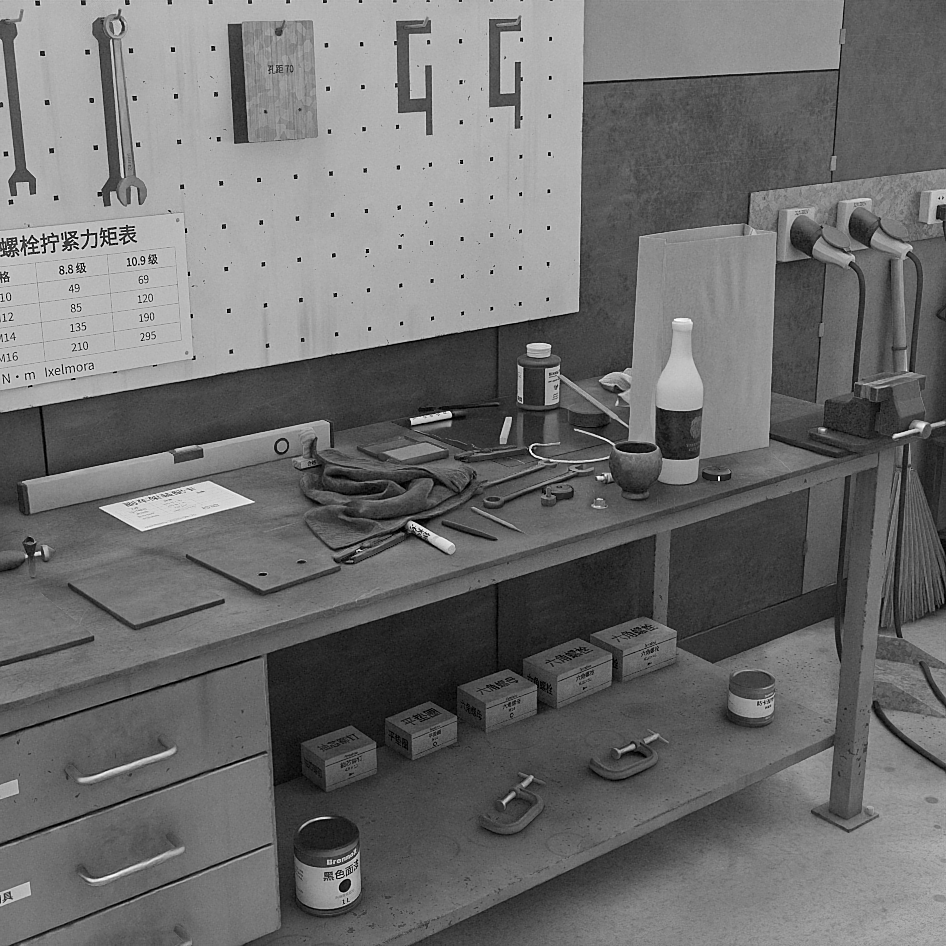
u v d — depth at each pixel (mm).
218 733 1990
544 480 2497
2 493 2461
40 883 1876
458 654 3203
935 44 3698
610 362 3268
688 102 3217
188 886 2023
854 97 3556
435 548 2213
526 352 3099
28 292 2376
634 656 3239
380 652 3063
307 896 2416
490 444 2722
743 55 3284
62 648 1876
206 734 1978
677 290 2506
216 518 2347
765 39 3315
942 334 4032
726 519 3656
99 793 1897
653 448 2433
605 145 3099
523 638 3308
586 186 3094
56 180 2361
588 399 2843
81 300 2436
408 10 2689
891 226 3543
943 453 4083
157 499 2435
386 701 3108
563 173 3016
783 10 3328
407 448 2658
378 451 2679
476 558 2173
